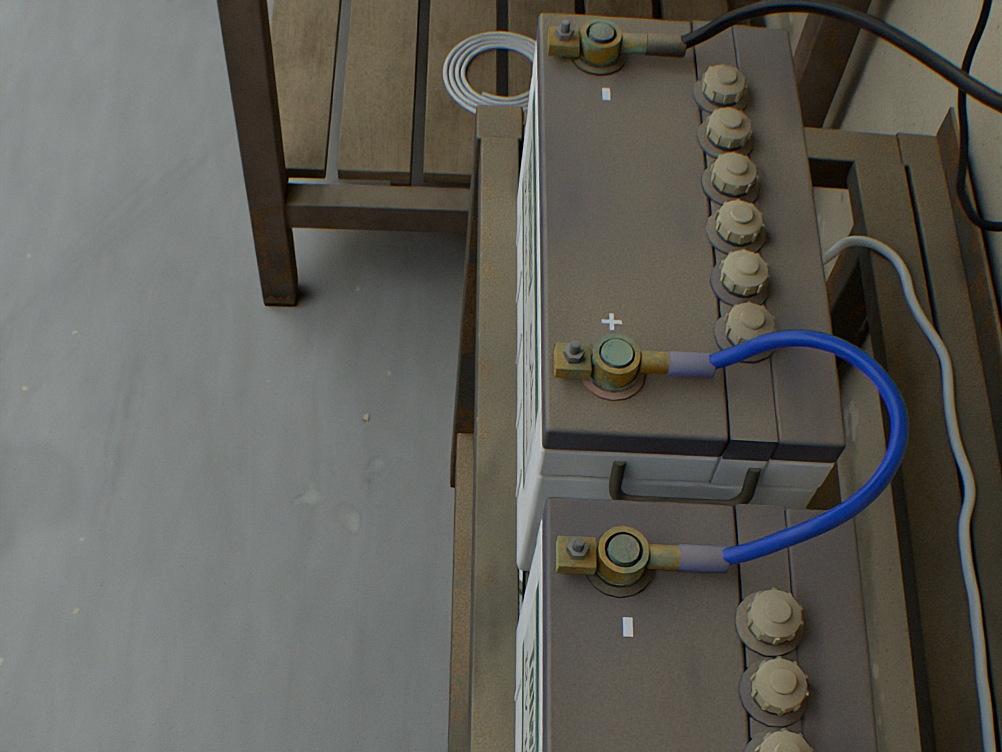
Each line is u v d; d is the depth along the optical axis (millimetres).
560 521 676
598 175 763
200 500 1587
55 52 1870
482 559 877
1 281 1710
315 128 1527
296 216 1524
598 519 676
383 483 1597
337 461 1608
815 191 1435
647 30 810
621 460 723
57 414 1632
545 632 657
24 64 1861
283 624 1527
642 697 640
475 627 859
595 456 720
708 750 630
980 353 947
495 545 881
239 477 1599
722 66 778
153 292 1702
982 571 877
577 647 650
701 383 708
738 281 716
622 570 644
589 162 766
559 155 768
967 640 857
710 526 675
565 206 753
